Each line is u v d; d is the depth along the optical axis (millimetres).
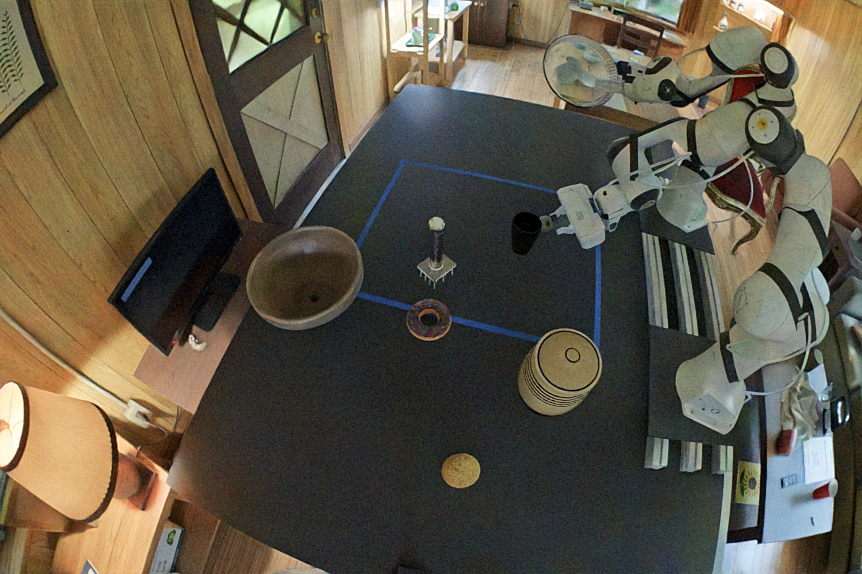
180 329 1083
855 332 1139
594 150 1368
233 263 1340
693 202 990
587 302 951
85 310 849
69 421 503
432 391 817
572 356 651
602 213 943
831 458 819
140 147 941
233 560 1096
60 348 750
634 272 1011
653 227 1058
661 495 648
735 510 1034
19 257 567
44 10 368
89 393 877
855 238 1391
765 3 2224
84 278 831
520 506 665
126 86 789
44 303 678
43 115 530
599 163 1317
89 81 643
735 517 1015
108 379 970
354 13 1974
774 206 2171
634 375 826
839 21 1284
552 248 1059
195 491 648
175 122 1059
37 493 373
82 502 464
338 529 634
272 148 1727
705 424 688
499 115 1495
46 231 652
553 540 617
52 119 567
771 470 874
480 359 862
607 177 1267
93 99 686
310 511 653
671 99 854
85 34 549
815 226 393
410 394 813
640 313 930
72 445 481
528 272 1008
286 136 1801
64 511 432
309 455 725
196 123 1164
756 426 1244
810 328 418
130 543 660
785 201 456
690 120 643
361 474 706
